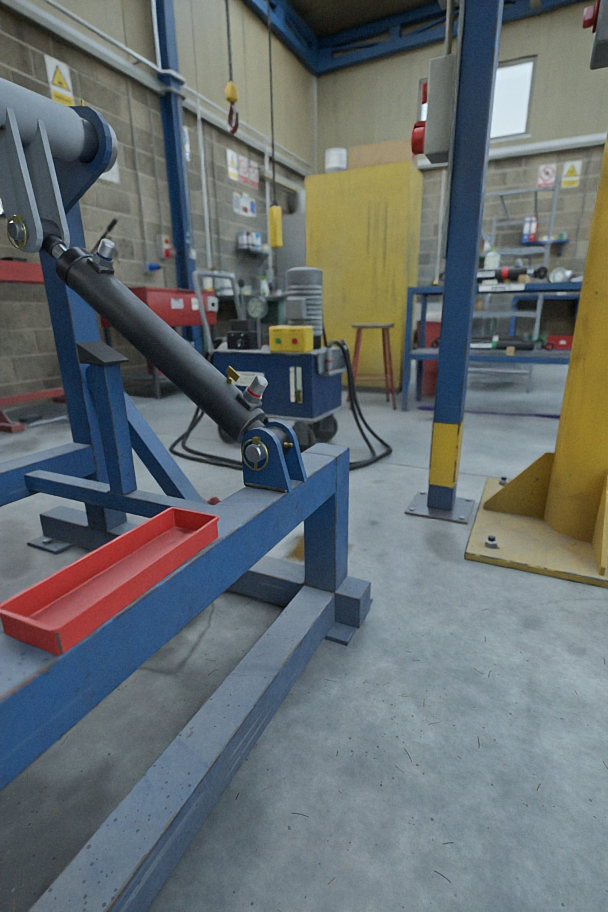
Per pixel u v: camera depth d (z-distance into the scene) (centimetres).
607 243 119.0
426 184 689.1
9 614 40.0
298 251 658.6
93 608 41.8
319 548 101.5
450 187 134.6
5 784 36.1
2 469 105.7
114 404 89.7
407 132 682.8
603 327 122.8
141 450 119.3
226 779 68.4
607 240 118.9
